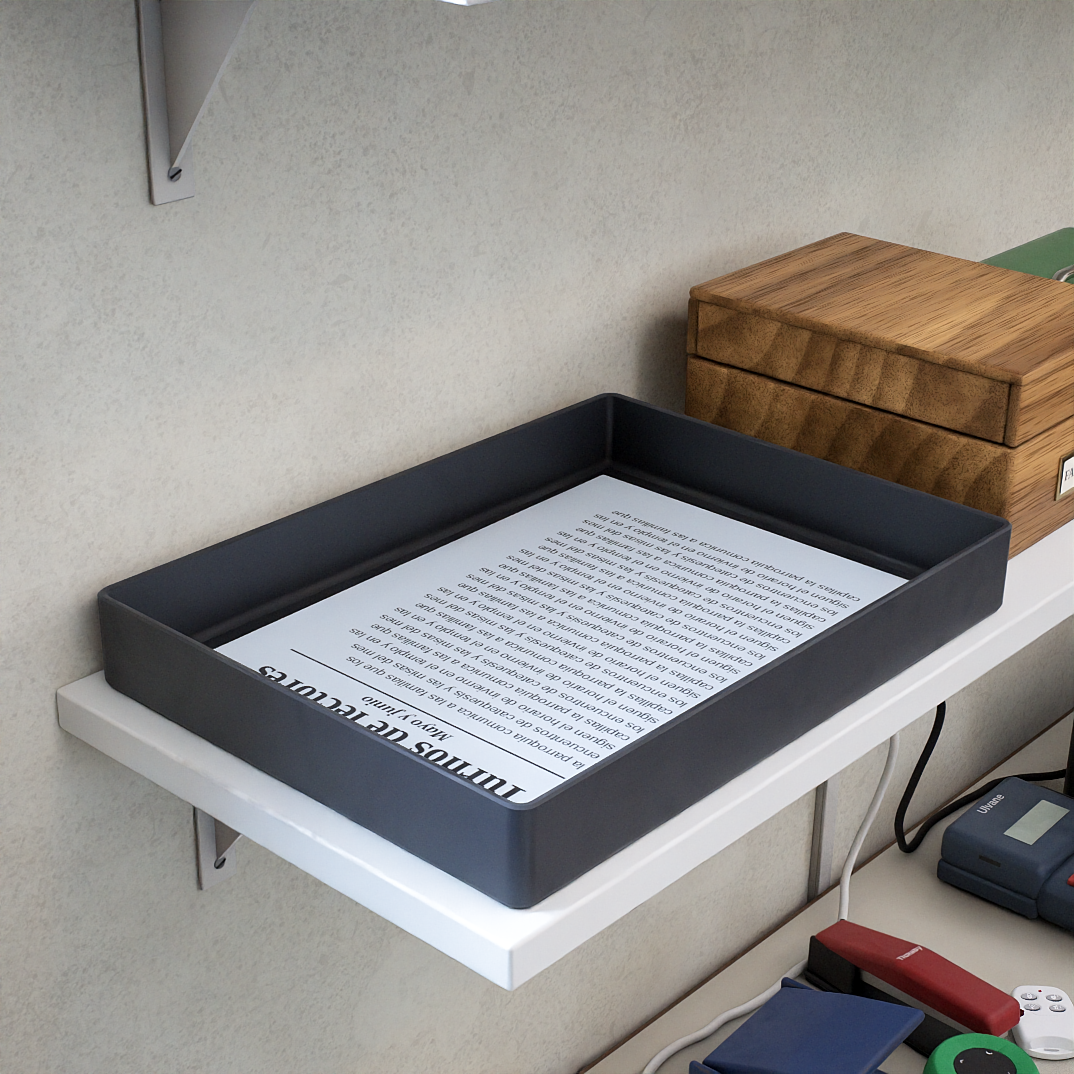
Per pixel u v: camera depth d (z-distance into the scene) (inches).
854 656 32.91
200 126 32.50
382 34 34.91
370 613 35.79
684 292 43.88
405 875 28.76
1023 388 36.97
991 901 55.71
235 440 35.13
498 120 37.77
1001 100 51.87
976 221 52.76
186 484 34.57
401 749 28.55
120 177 31.61
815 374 39.97
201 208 33.02
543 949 27.82
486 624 35.46
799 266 42.86
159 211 32.39
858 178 47.82
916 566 37.80
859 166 47.70
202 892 37.93
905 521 37.67
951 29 48.99
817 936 52.00
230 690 31.05
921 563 37.71
